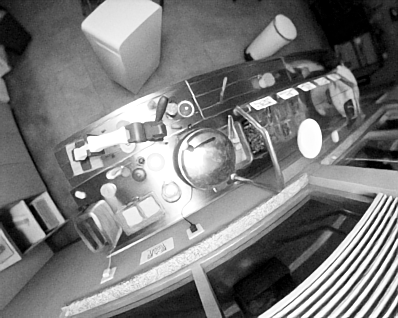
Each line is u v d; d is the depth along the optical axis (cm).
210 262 62.4
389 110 88.8
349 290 22.9
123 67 102.0
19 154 117.9
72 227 167.2
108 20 71.3
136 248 87.3
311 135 57.2
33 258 123.4
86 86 146.2
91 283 68.8
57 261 124.1
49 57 126.6
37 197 140.3
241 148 111.4
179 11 151.7
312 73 117.0
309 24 198.5
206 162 68.2
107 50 86.0
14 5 91.7
